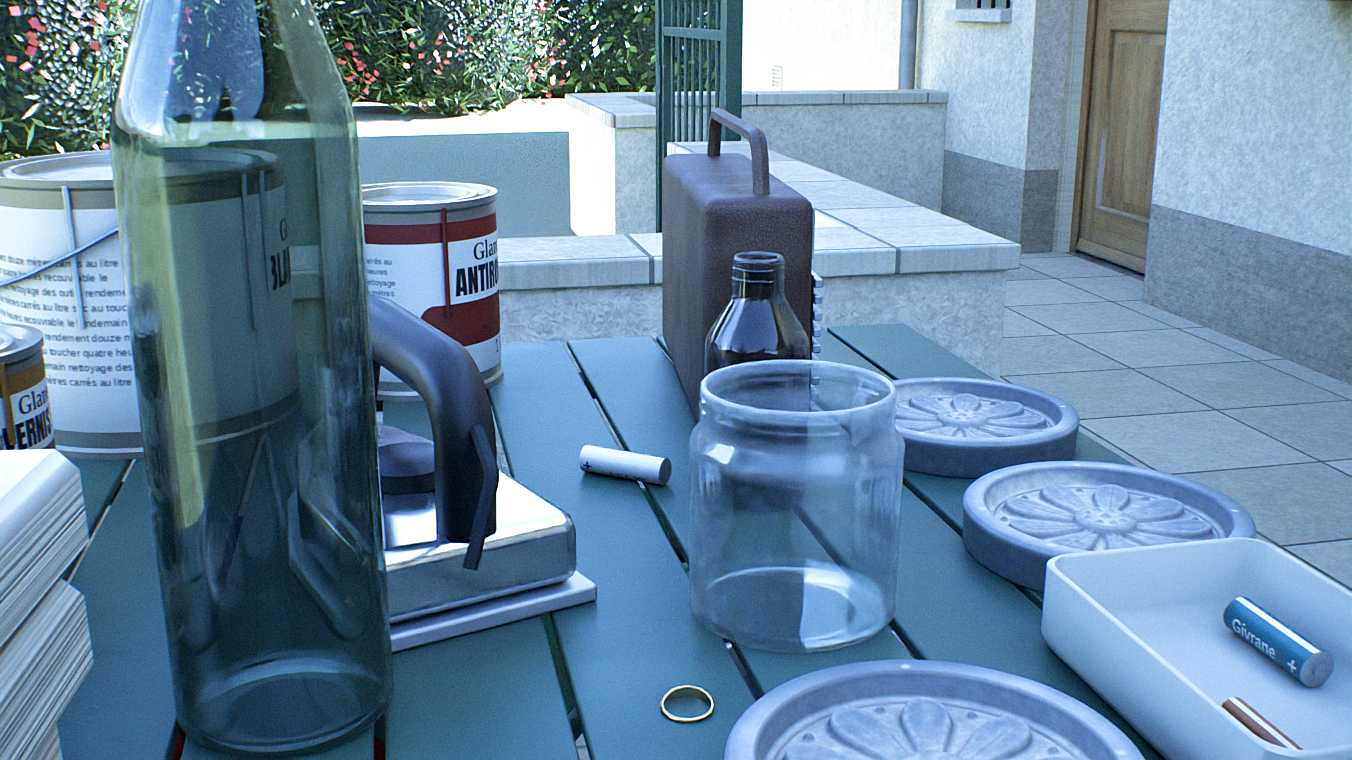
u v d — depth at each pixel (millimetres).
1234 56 3877
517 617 531
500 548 523
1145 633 515
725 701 472
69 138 7408
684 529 628
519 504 549
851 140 5885
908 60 6163
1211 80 3996
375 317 559
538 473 703
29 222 692
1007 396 790
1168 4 4601
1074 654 484
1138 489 644
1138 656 440
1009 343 3902
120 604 546
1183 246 4200
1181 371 3603
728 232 716
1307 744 435
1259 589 526
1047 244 5348
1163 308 4333
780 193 734
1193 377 3545
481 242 832
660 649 510
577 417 798
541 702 471
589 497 668
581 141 5452
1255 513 2584
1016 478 644
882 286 2112
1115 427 3120
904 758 407
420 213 800
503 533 525
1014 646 512
